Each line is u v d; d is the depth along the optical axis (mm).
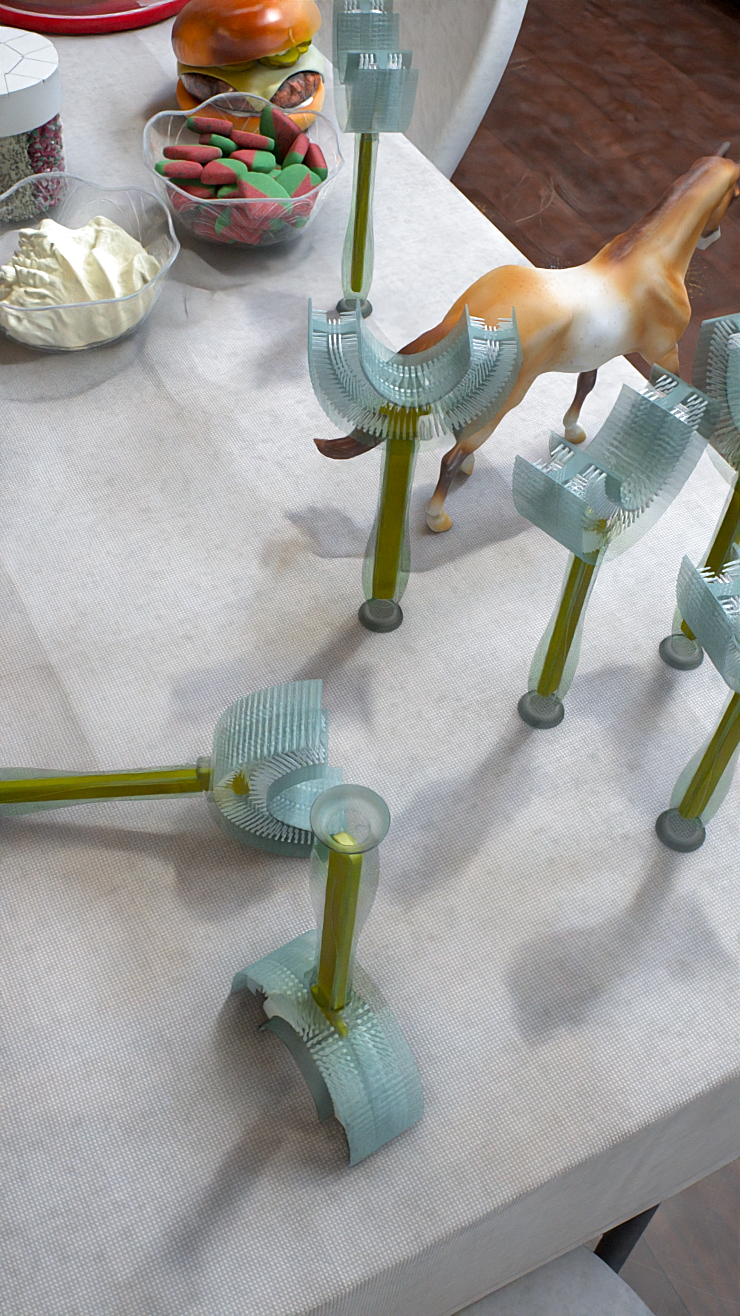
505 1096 462
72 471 651
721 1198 1165
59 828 520
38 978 479
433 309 759
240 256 780
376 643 593
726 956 504
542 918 509
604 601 620
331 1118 453
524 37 2613
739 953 505
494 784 548
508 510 655
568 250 2123
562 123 2394
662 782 555
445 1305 551
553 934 505
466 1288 538
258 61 846
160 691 567
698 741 570
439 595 615
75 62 922
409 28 1091
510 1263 542
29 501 636
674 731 573
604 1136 455
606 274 583
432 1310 543
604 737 568
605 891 519
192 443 671
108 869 510
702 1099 477
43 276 685
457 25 1022
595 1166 469
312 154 780
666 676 593
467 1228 439
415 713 569
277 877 513
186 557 619
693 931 510
